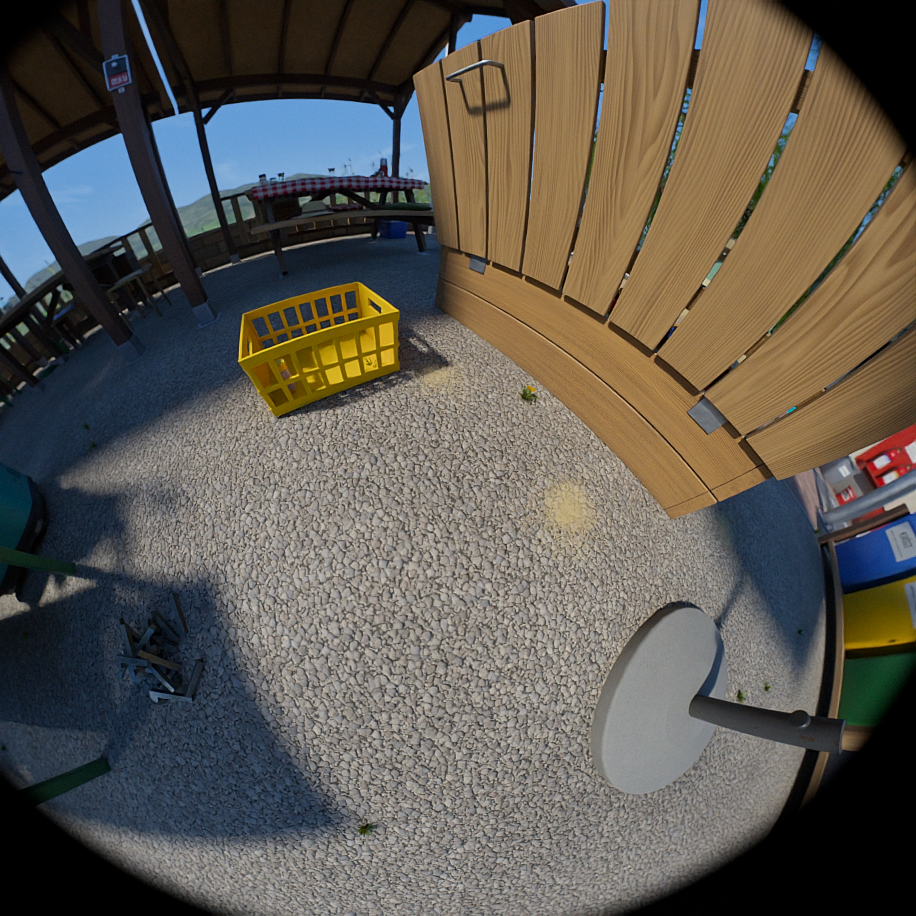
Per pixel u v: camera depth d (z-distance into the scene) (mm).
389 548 389
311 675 213
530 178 324
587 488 479
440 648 269
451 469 506
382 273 1371
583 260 374
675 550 343
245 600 280
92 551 208
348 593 326
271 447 506
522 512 444
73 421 434
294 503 426
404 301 1057
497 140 286
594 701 158
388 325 607
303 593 313
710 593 237
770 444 150
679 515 377
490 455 534
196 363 711
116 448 417
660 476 422
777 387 123
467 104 238
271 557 347
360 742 134
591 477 499
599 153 176
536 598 324
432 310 1004
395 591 336
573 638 260
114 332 571
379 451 525
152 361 727
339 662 238
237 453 484
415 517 432
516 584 346
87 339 1053
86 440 400
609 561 357
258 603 283
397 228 2428
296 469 477
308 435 538
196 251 1771
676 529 381
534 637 273
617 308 375
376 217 2055
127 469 386
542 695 191
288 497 433
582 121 145
